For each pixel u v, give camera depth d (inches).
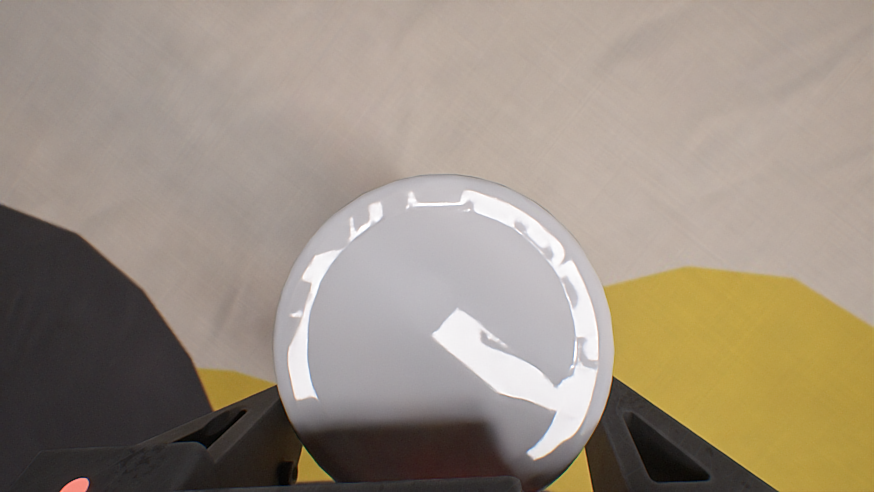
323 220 10.16
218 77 10.08
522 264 4.37
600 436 4.19
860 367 9.74
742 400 9.92
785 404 9.88
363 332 4.40
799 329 9.76
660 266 9.83
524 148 9.82
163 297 10.47
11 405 10.84
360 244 4.52
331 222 4.54
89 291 10.56
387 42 9.83
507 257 4.39
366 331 4.40
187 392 10.59
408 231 4.50
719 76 9.52
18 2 10.21
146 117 10.22
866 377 9.75
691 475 3.76
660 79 9.58
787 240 9.65
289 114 10.05
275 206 10.20
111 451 3.16
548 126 9.77
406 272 4.45
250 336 10.42
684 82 9.56
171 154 10.25
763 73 9.47
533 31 9.66
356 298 4.45
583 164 9.78
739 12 9.42
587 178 9.79
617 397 4.30
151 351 10.57
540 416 4.16
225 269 10.35
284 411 4.57
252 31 9.98
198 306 10.44
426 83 9.85
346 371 4.36
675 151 9.66
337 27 9.87
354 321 4.42
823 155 9.51
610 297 9.93
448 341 4.32
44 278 10.60
